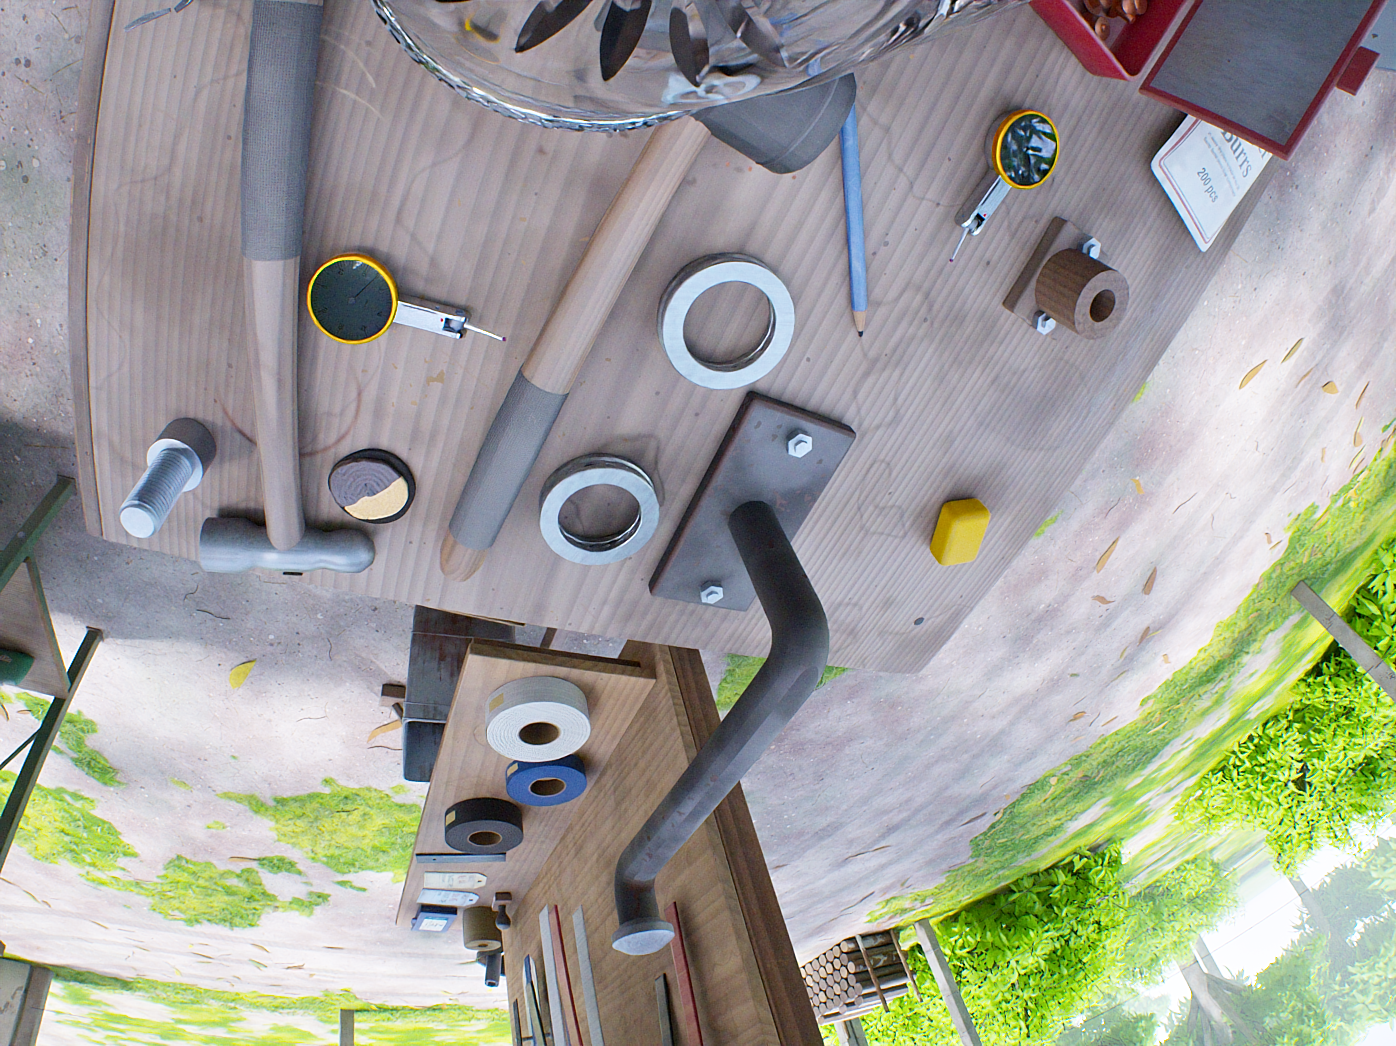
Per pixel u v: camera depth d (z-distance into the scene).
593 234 0.249
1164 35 0.223
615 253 0.247
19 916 2.053
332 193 0.230
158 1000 2.957
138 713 1.430
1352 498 2.309
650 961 0.655
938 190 0.288
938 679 2.141
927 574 0.465
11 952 2.315
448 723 0.759
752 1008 0.483
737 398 0.339
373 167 0.229
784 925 0.559
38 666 1.001
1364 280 1.473
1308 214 1.276
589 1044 0.748
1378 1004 12.908
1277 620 2.888
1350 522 2.472
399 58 0.206
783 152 0.223
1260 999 9.746
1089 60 0.244
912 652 0.523
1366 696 3.270
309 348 0.268
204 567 0.289
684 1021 0.566
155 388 0.255
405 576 0.360
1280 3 0.180
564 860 0.964
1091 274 0.287
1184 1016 19.525
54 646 1.016
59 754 1.455
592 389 0.317
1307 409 1.791
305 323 0.260
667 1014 0.585
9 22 0.542
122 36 0.164
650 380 0.321
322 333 0.265
